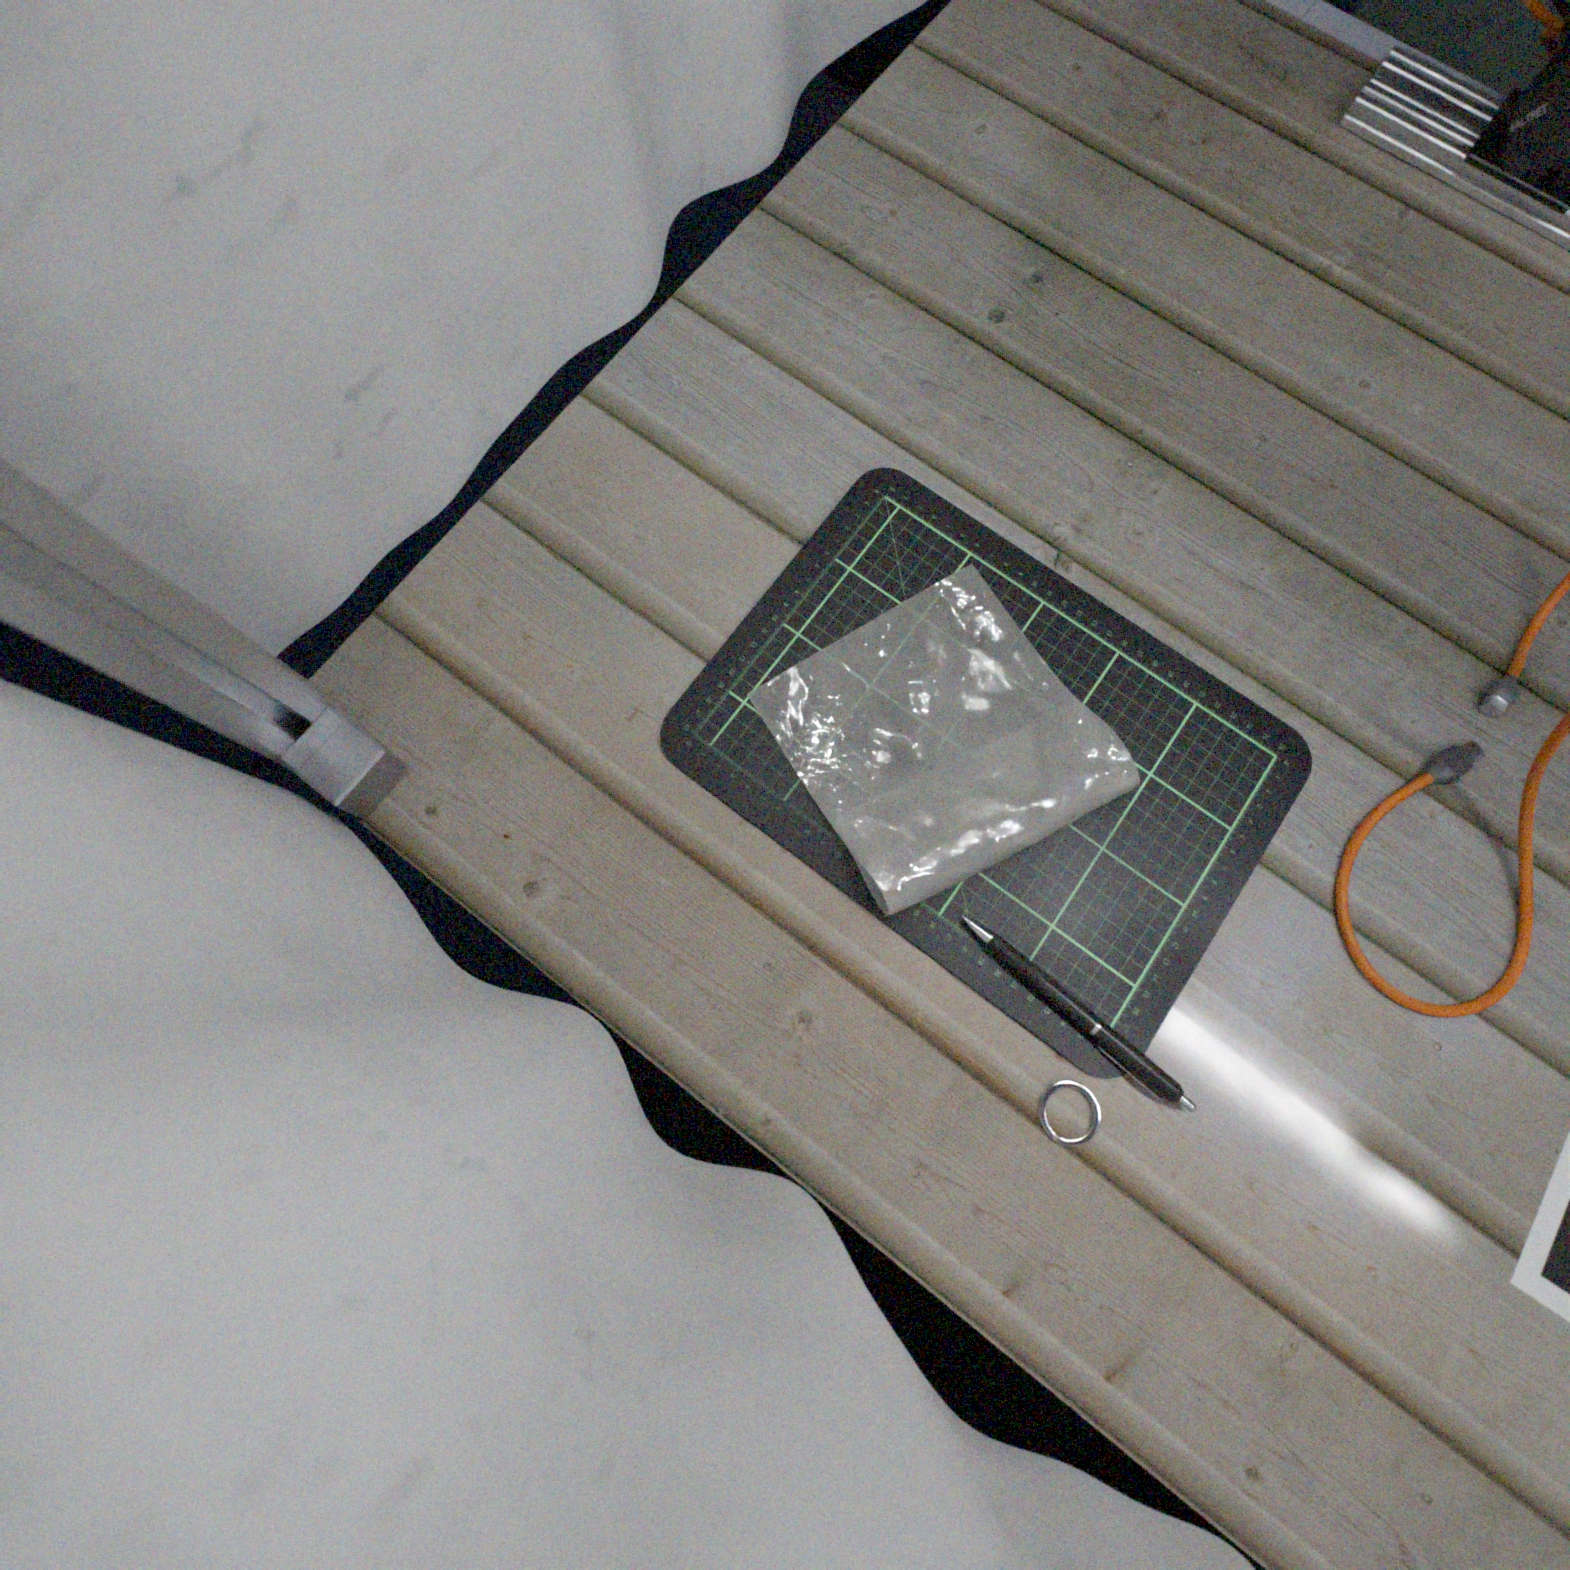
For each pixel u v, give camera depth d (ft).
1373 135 2.015
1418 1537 1.337
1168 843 1.595
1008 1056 1.507
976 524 1.755
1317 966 1.552
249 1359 0.338
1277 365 1.873
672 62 1.663
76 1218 0.313
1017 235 1.952
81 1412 0.265
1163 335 1.889
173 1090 0.432
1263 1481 1.353
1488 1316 1.415
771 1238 1.089
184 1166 0.380
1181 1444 1.364
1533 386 1.868
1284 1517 1.342
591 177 1.546
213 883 0.911
